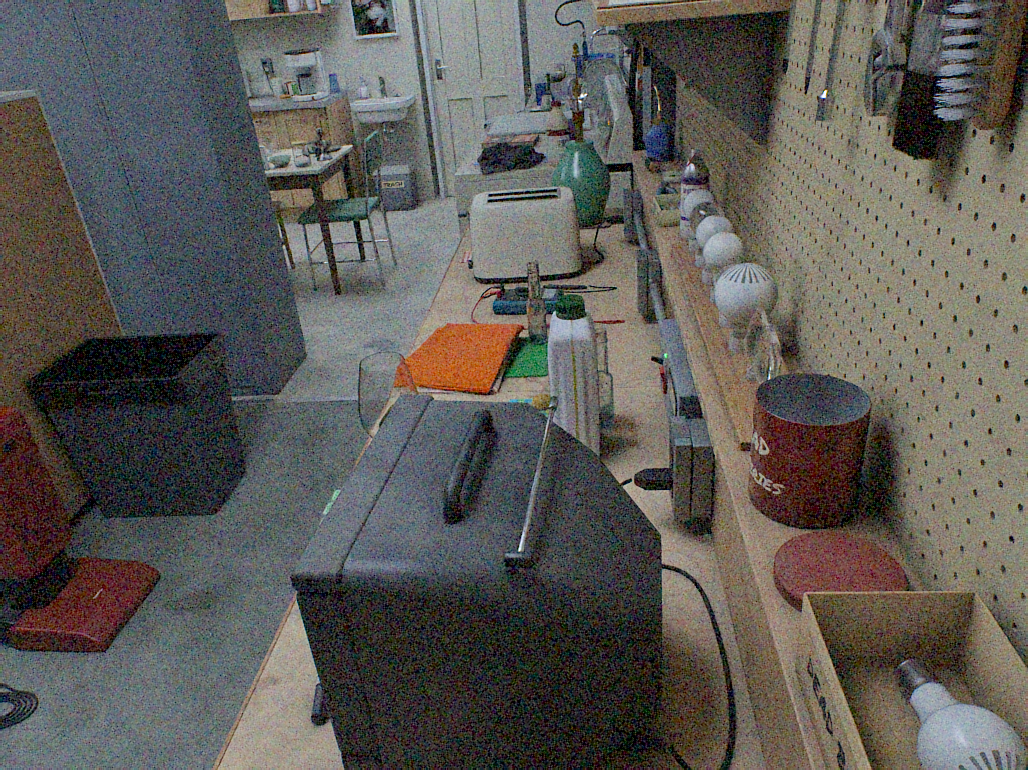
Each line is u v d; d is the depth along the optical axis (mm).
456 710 604
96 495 2614
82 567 2302
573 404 1073
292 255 5306
